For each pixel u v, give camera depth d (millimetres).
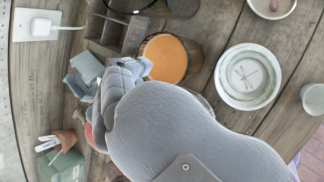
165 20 282
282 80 218
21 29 269
